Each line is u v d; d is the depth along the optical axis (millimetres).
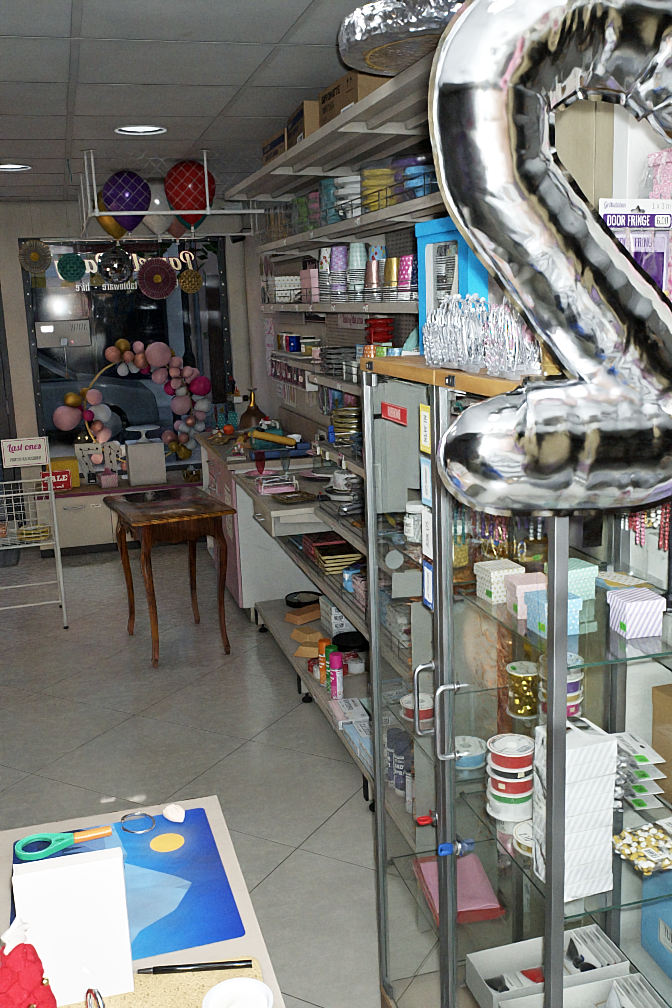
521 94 1002
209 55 3061
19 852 1559
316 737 4018
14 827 3411
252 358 7549
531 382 1118
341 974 2608
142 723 4216
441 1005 1894
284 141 4094
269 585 5458
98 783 3702
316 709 4291
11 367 7199
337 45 2995
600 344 1090
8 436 7287
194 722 4206
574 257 1054
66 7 2515
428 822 1835
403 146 3380
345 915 2856
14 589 6304
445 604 1686
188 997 1232
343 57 2186
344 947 2716
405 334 3939
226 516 5598
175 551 7110
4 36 2750
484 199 1030
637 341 1090
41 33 2744
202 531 4824
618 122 1700
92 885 1205
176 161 5335
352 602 3829
